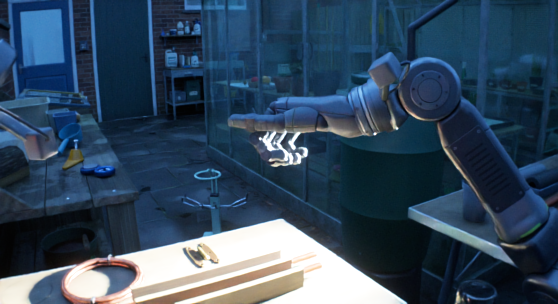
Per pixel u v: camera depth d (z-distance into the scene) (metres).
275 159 0.486
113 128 5.959
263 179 3.257
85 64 6.170
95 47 6.182
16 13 5.453
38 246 1.753
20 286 0.519
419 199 1.435
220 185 3.474
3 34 2.965
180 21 6.679
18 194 0.881
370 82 0.448
